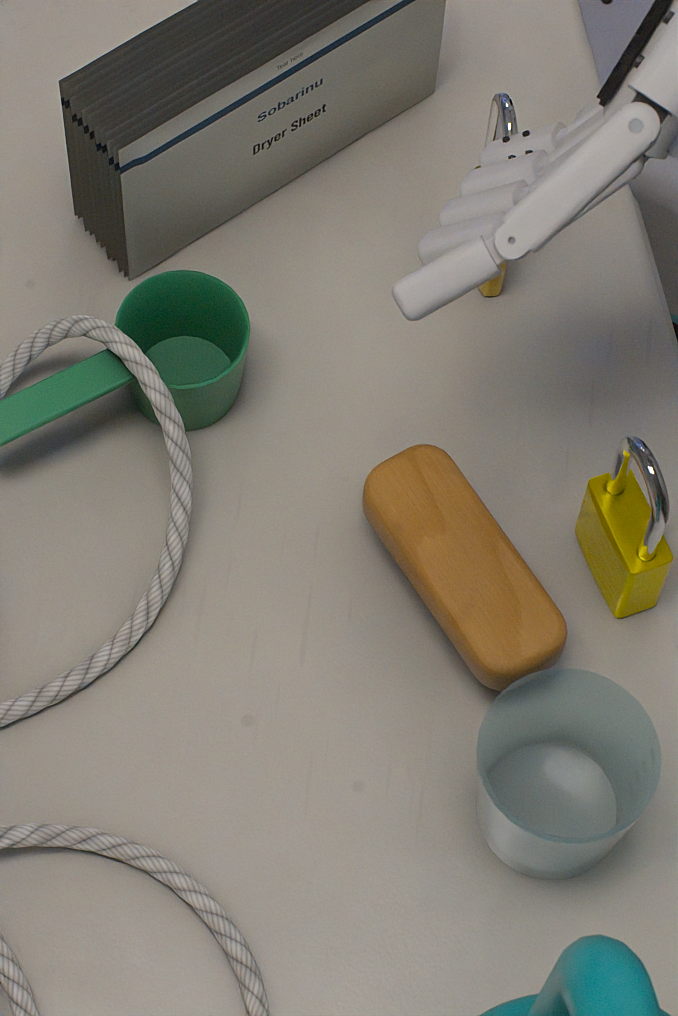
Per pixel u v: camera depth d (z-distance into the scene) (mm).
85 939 836
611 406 932
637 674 885
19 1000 818
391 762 868
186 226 938
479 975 836
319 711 875
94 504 906
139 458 915
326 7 895
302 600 893
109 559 897
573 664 886
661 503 823
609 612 895
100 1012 826
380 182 970
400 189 969
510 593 860
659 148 708
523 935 843
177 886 838
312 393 929
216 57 883
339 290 949
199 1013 827
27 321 938
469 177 795
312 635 887
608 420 929
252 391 928
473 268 662
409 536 867
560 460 921
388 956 838
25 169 967
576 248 961
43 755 864
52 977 830
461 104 988
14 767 861
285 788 862
